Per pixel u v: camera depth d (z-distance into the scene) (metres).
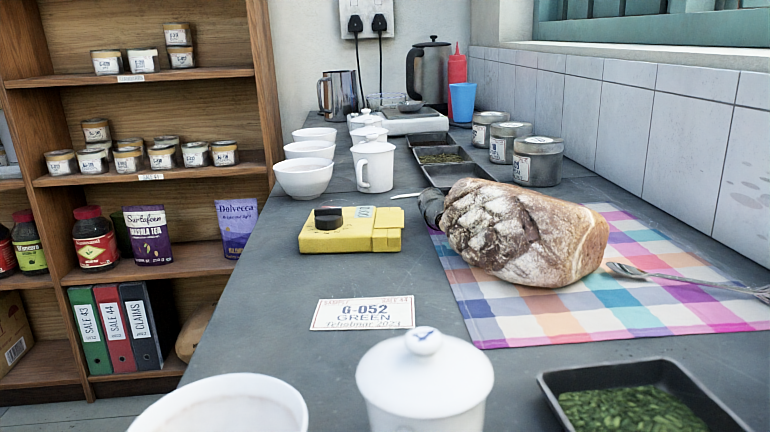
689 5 0.763
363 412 0.349
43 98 1.597
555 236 0.464
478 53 1.601
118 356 1.732
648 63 0.697
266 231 0.684
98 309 1.671
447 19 1.707
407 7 1.686
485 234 0.502
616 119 0.791
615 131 0.797
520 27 1.397
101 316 1.679
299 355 0.415
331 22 1.685
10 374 1.775
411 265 0.565
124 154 1.522
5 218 1.810
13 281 1.625
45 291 1.910
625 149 0.771
